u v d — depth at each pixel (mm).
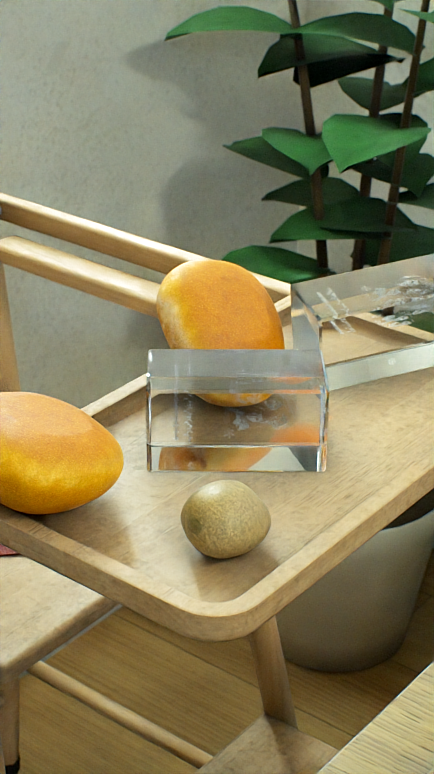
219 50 1849
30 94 1601
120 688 1881
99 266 1251
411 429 973
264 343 1001
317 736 1803
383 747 701
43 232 1301
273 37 1935
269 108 1977
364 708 1851
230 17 1620
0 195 1331
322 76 1647
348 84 1753
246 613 774
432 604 2051
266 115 1976
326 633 1868
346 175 2039
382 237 1670
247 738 1299
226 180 1948
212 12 1634
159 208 1849
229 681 1896
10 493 827
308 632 1876
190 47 1800
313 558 816
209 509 815
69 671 1910
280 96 1990
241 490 831
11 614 1079
